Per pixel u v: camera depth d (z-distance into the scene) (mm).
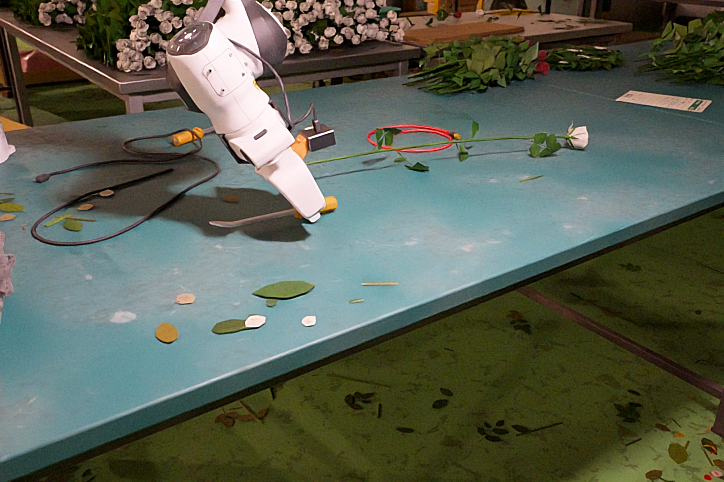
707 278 2573
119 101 5045
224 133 938
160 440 1745
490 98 1819
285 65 2149
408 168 1291
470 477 1636
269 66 985
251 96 923
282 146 912
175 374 697
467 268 917
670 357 2099
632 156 1370
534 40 2758
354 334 784
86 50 2185
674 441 1756
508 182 1225
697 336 2208
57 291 851
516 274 927
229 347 742
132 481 1616
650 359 1904
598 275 2588
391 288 865
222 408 1862
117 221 1052
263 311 811
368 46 2456
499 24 2895
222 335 763
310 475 1638
